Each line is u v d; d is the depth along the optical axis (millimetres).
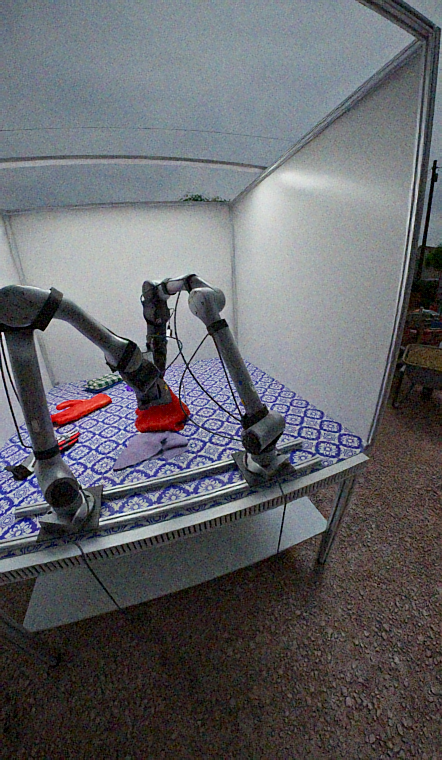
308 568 941
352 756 447
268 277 1060
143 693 598
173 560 816
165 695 594
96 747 487
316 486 580
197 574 765
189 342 1501
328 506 1239
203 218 1240
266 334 1195
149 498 550
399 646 642
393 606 756
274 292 1040
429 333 3497
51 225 1022
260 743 490
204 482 593
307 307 846
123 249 1178
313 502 1270
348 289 646
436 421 1865
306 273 807
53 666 640
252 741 494
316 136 593
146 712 557
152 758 470
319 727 506
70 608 656
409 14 252
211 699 581
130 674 641
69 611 647
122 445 755
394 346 525
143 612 816
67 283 1150
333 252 664
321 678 602
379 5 246
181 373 1357
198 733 516
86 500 474
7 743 475
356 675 596
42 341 1208
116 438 793
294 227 804
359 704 535
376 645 656
